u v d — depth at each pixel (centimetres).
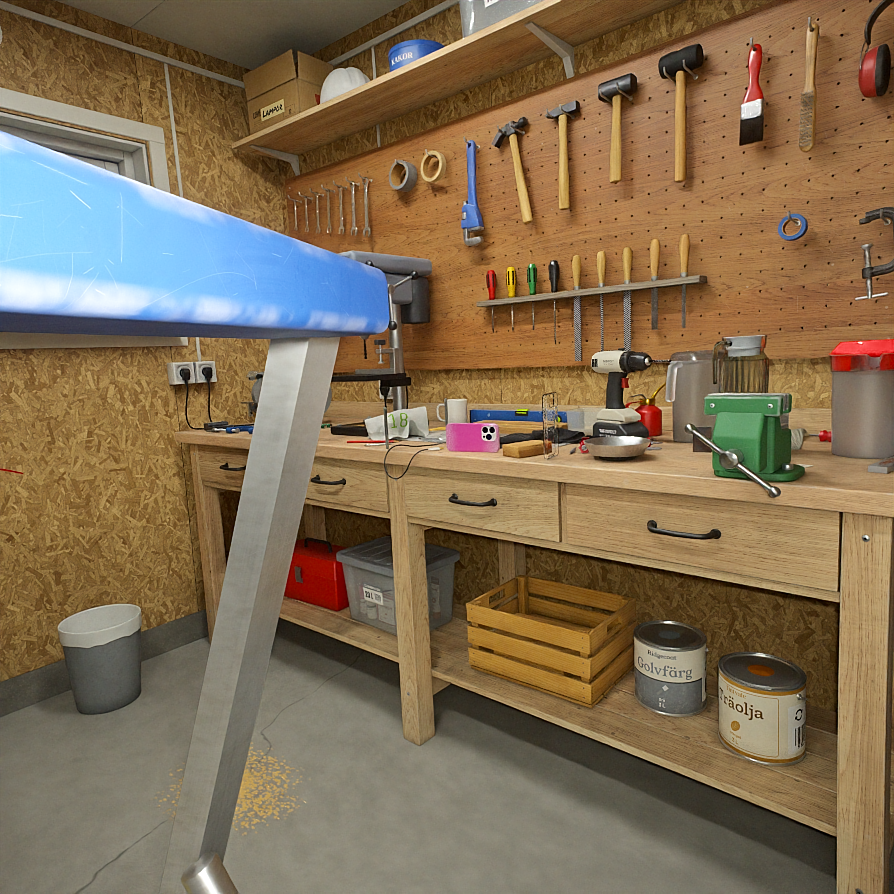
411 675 194.4
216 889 39.1
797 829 158.4
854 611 115.7
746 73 167.1
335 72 238.0
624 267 189.6
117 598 254.3
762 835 156.8
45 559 234.9
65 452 237.6
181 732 211.3
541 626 178.7
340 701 224.1
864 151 153.7
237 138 281.6
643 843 155.4
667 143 181.7
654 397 185.2
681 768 149.3
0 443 222.8
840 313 160.7
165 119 258.4
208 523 263.7
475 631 194.0
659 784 175.3
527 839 158.0
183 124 263.8
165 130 258.6
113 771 193.6
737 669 155.5
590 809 167.0
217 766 38.5
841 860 123.3
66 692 242.2
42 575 234.6
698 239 179.6
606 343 201.3
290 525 37.5
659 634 175.4
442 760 189.2
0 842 168.5
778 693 145.9
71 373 237.7
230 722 38.1
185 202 17.4
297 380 32.8
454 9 224.4
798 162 162.3
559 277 208.7
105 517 249.1
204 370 269.1
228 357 283.4
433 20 230.7
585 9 177.2
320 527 306.7
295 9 238.6
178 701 230.6
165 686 241.8
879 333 156.3
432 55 201.2
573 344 208.7
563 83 199.2
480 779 180.2
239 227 19.8
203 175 271.0
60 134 237.2
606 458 148.2
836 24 154.2
